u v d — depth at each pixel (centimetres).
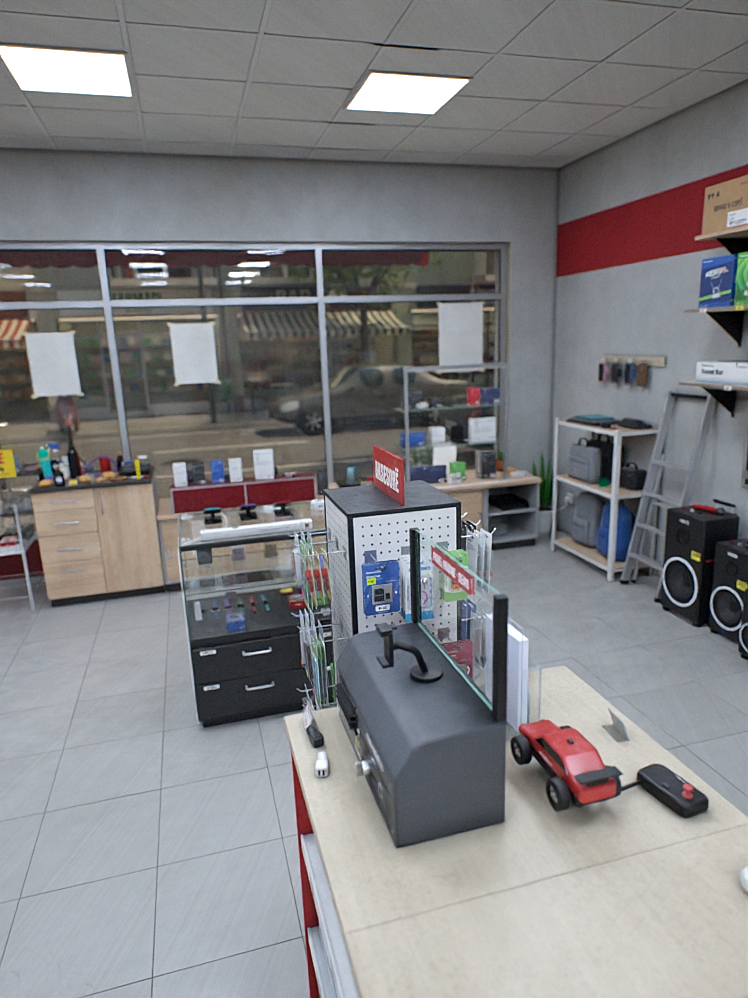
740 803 262.8
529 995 85.7
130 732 326.2
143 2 275.4
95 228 490.0
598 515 537.8
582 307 563.9
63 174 476.9
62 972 201.9
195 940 211.0
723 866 105.0
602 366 534.5
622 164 496.9
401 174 541.3
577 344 576.5
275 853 245.6
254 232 520.6
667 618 432.5
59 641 431.0
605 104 419.5
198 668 314.4
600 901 99.4
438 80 366.8
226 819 264.1
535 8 292.3
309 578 168.3
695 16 305.5
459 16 297.0
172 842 252.9
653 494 468.0
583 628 422.3
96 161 480.7
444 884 103.4
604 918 96.5
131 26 295.5
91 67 334.0
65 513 470.7
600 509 537.3
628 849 109.1
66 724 335.2
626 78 377.5
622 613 442.6
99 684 373.9
